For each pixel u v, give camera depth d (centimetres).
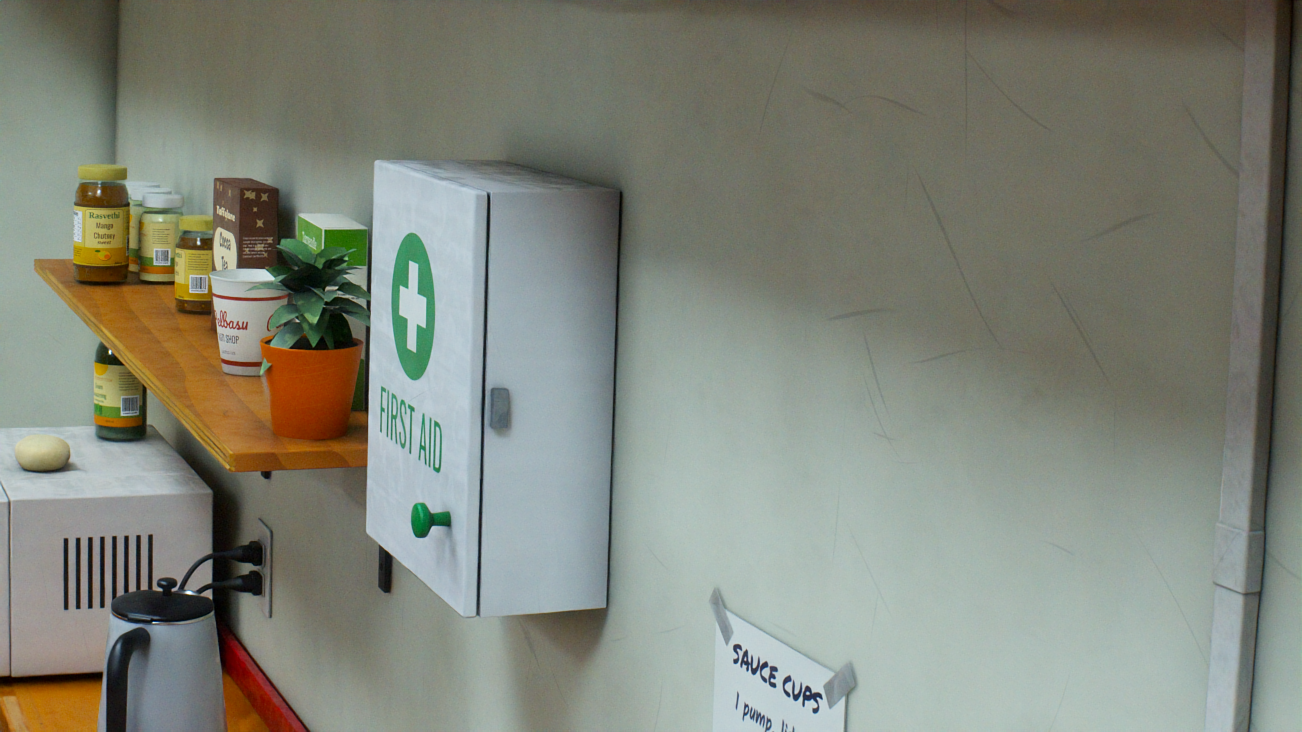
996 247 120.1
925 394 126.8
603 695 171.2
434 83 214.2
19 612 278.6
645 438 164.6
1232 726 97.8
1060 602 113.1
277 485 270.9
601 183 173.8
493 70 198.1
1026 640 116.0
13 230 378.6
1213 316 102.1
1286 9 97.1
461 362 167.2
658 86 163.7
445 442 170.5
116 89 384.4
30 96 379.1
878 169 132.7
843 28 137.2
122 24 379.9
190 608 244.6
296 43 265.0
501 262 166.2
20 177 378.8
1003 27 120.0
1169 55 105.9
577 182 175.3
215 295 242.8
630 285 167.9
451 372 169.4
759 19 148.2
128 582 283.8
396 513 182.4
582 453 169.2
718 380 153.0
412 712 217.8
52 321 381.7
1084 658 110.9
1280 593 96.7
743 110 150.2
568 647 178.4
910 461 128.1
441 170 182.2
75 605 281.3
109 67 384.1
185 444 324.3
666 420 161.1
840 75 137.4
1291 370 96.7
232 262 263.7
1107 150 110.6
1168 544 104.7
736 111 151.2
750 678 146.5
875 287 132.6
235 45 296.1
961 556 122.5
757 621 146.3
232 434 211.4
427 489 174.6
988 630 119.5
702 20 156.7
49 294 381.3
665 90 162.5
